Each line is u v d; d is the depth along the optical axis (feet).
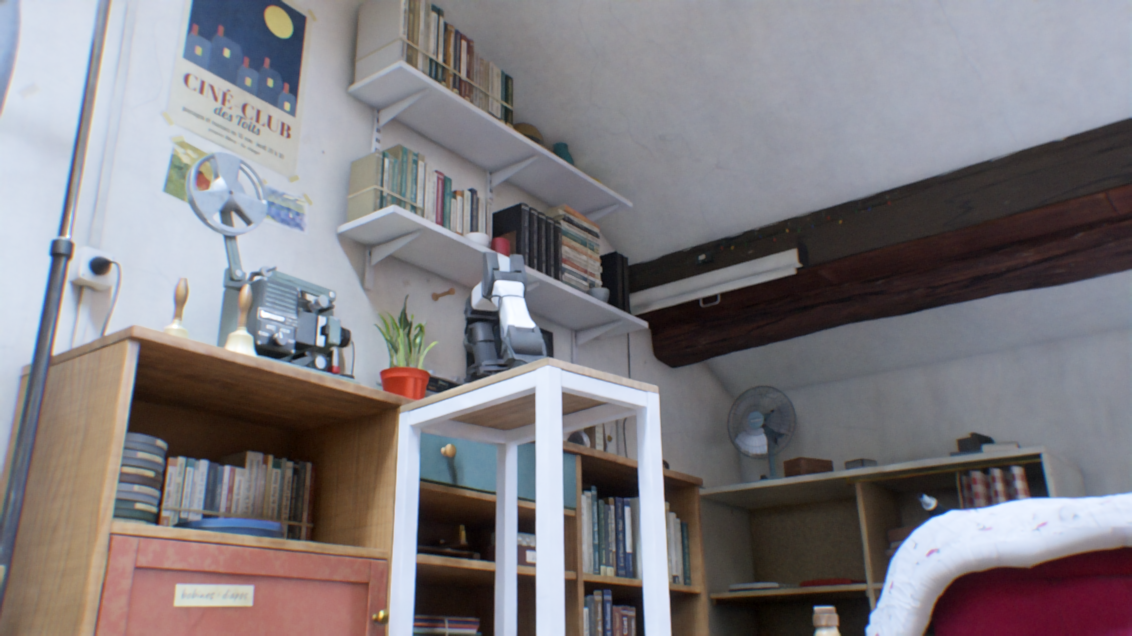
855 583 11.344
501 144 10.008
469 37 10.422
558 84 10.597
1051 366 11.624
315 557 6.241
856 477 11.263
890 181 10.507
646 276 12.223
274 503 7.033
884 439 12.561
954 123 9.804
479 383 6.237
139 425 6.750
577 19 9.939
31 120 6.726
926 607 5.400
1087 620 5.136
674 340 12.310
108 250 6.939
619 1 9.673
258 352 6.783
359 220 8.463
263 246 7.999
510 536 7.056
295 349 7.143
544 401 5.748
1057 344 11.651
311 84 8.831
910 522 12.048
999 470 10.217
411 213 8.381
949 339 12.061
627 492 10.510
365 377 8.546
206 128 7.821
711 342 12.006
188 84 7.784
